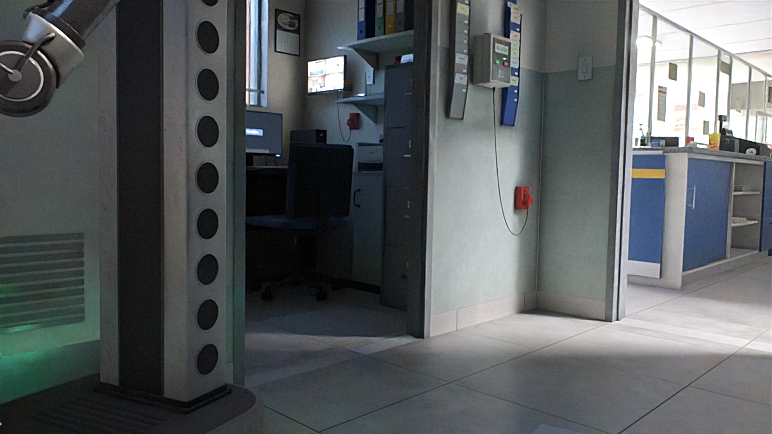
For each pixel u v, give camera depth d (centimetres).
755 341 279.7
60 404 121.8
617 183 306.4
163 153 119.2
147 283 122.7
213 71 122.1
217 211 125.3
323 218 344.4
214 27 121.9
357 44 393.4
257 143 422.6
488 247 304.7
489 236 304.8
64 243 167.2
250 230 439.3
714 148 443.7
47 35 85.1
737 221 512.8
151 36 119.1
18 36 156.3
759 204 543.3
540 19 327.5
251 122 418.1
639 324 307.6
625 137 307.7
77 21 89.2
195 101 118.2
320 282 405.9
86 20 90.2
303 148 331.1
